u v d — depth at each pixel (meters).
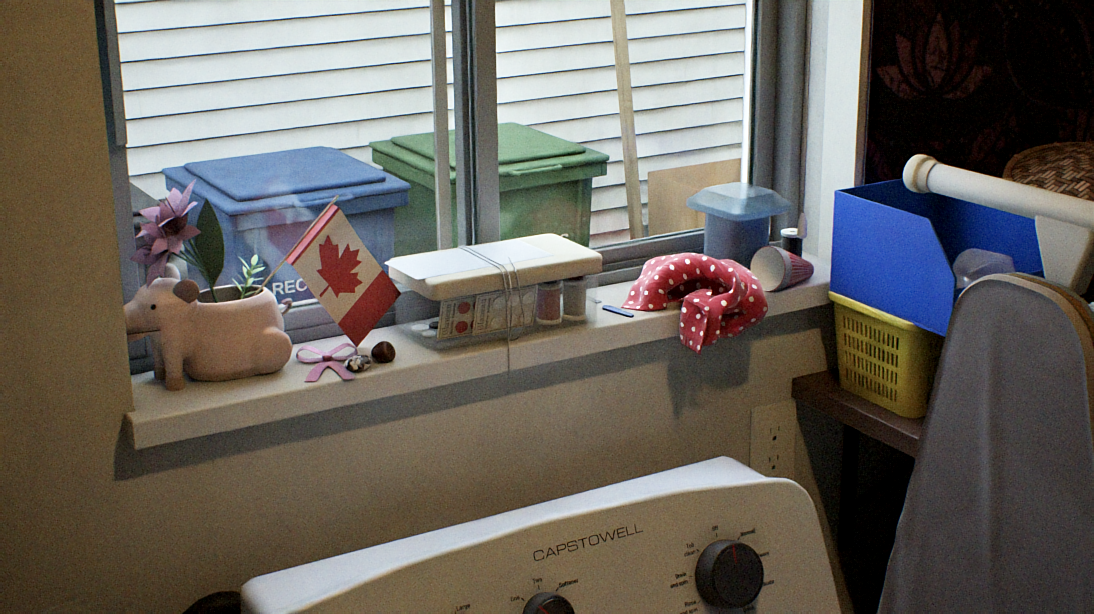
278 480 1.637
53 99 1.420
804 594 1.709
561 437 1.805
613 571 1.601
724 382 1.907
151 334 1.575
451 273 1.676
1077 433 1.431
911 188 1.594
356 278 1.672
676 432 1.890
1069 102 2.054
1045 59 2.011
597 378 1.809
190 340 1.579
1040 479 1.479
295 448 1.637
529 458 1.791
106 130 1.451
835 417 1.895
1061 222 1.445
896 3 1.864
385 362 1.656
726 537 1.668
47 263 1.456
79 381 1.501
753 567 1.649
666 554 1.632
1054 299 1.425
